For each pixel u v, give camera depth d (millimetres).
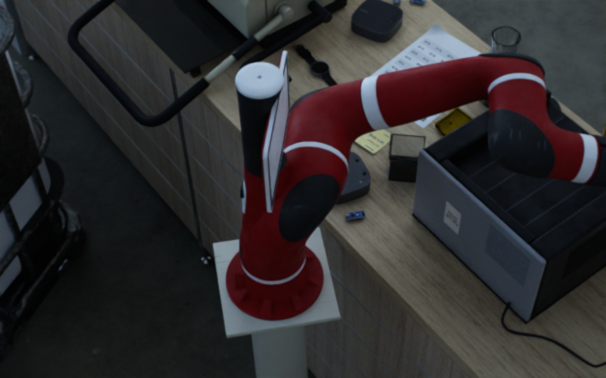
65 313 3277
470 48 2633
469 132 2156
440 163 2107
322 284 2200
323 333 2757
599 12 4117
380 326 2392
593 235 2024
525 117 1810
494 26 4075
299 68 2598
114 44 3005
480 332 2118
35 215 3101
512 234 1993
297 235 1954
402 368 2412
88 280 3354
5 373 3147
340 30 2683
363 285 2354
